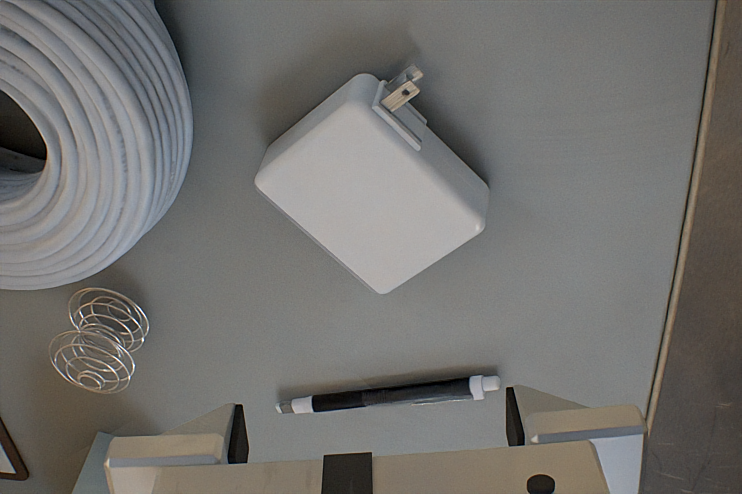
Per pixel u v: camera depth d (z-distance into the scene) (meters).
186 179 0.496
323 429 0.589
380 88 0.436
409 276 0.473
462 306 0.517
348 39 0.437
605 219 0.471
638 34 0.413
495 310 0.515
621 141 0.445
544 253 0.489
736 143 1.430
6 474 0.668
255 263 0.521
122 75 0.399
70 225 0.448
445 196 0.443
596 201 0.466
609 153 0.450
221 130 0.475
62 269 0.469
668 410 1.770
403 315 0.526
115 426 0.619
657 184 0.455
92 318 0.565
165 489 0.232
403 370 0.550
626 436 0.247
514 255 0.492
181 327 0.557
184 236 0.518
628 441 0.248
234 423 0.280
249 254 0.518
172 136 0.435
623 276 0.490
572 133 0.447
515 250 0.490
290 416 0.587
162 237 0.520
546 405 0.270
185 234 0.517
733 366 1.685
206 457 0.249
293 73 0.451
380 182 0.444
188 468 0.239
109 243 0.454
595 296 0.500
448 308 0.519
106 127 0.412
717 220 1.515
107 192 0.433
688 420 1.777
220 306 0.543
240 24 0.440
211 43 0.448
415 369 0.548
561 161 0.457
